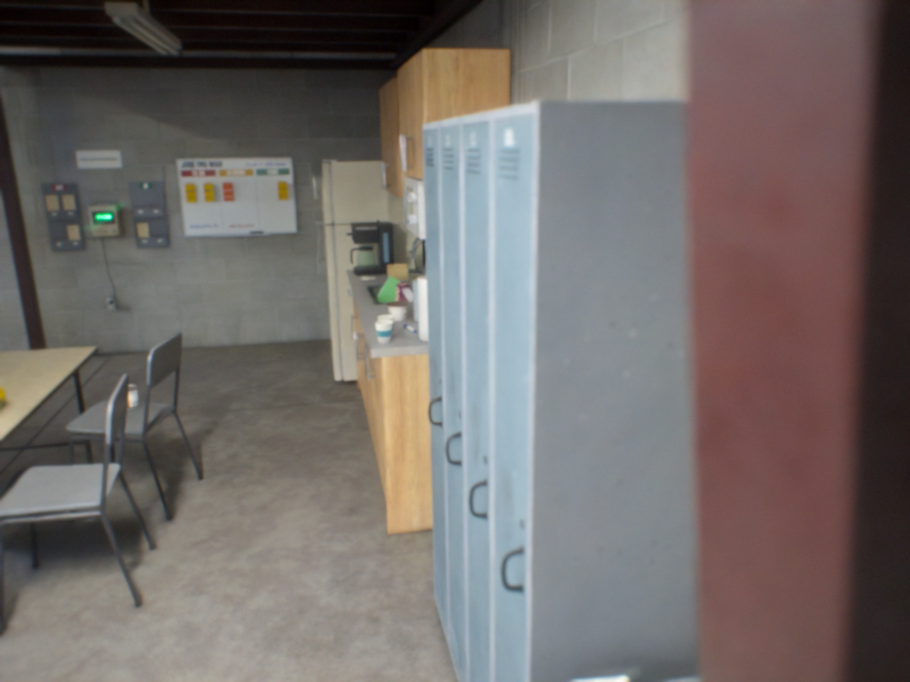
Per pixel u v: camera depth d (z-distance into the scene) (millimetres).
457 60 2846
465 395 1915
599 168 1215
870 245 422
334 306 5249
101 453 4275
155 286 6271
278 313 6542
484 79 2885
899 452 589
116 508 3619
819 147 438
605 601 1451
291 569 3068
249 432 4548
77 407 5044
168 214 6141
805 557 525
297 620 2739
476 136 1597
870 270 426
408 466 3260
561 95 2352
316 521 3455
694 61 557
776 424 531
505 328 1459
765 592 588
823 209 444
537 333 1271
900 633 642
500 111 1389
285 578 3005
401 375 3140
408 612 2774
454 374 2054
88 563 3145
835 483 477
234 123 6058
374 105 6242
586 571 1423
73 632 2702
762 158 494
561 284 1256
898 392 574
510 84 2916
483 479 1762
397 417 3188
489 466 1689
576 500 1376
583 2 2124
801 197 462
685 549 1457
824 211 443
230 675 2464
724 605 662
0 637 2686
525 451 1373
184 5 4050
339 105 6185
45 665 2535
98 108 5832
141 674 2479
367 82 6182
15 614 2815
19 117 5741
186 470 4028
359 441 4380
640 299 1293
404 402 3176
